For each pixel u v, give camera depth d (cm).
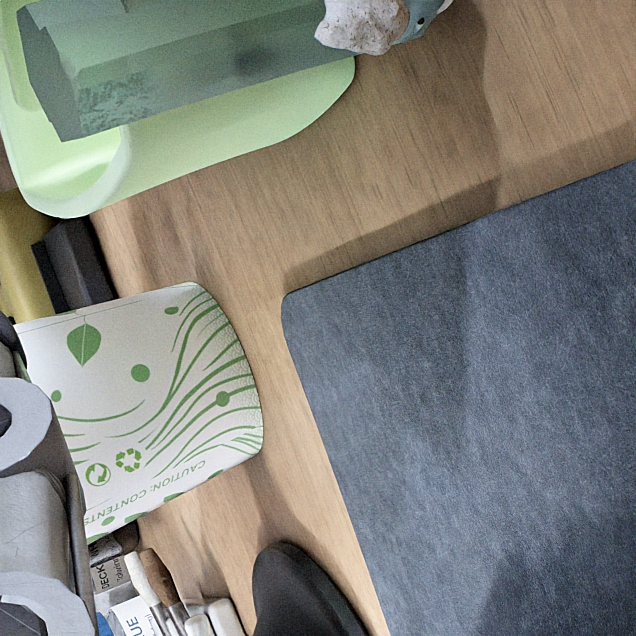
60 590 12.7
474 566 22.4
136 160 19.1
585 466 17.3
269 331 29.0
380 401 23.7
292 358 27.4
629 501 16.5
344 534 29.5
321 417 27.1
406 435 23.2
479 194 17.7
